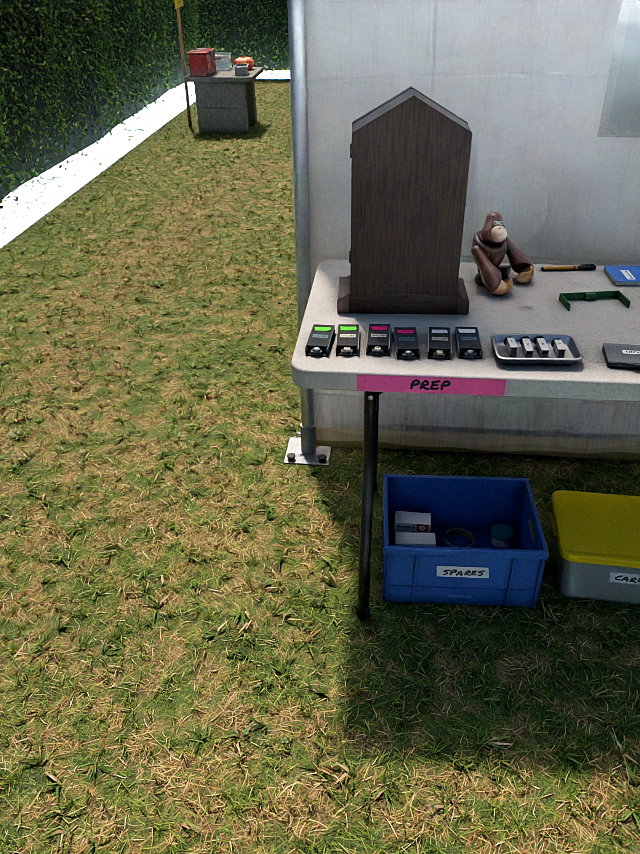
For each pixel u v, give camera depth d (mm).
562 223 1992
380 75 1831
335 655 1773
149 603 1921
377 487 2316
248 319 3358
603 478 2325
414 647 1791
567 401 2293
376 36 1784
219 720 1629
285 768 1533
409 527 2033
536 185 1943
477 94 1836
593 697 1667
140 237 4313
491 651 1778
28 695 1690
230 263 3946
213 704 1664
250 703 1665
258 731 1605
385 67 1820
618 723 1611
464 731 1581
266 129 6750
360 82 1845
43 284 3734
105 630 1847
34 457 2468
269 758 1534
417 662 1738
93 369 2981
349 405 2379
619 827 1410
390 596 1901
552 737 1585
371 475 1734
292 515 2208
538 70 1795
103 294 3618
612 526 1903
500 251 1734
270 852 1392
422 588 1871
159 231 4398
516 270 1802
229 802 1474
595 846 1394
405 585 1875
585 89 1807
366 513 1747
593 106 1827
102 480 2364
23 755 1565
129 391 2815
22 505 2247
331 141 1933
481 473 2370
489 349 1506
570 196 1951
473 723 1615
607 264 2042
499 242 1728
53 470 2412
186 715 1641
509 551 1781
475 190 1965
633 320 1611
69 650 1796
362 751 1563
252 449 2498
